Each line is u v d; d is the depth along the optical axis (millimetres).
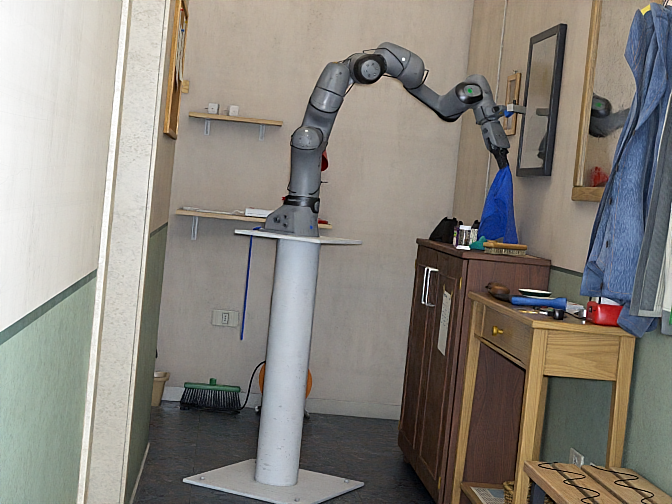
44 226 1424
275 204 5894
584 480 2919
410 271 5968
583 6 3998
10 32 1099
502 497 3788
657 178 2678
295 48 5861
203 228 5871
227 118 5743
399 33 5899
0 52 1062
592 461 3462
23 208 1263
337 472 4739
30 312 1377
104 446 3249
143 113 3209
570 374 3168
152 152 3220
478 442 4103
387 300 5966
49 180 1429
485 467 4110
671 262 2606
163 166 3878
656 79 2949
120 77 2076
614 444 3176
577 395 3663
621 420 3174
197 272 5880
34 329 1420
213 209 5870
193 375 5906
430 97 4531
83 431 2105
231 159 5864
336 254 5932
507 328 3488
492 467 4112
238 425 5466
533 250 4345
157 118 3217
